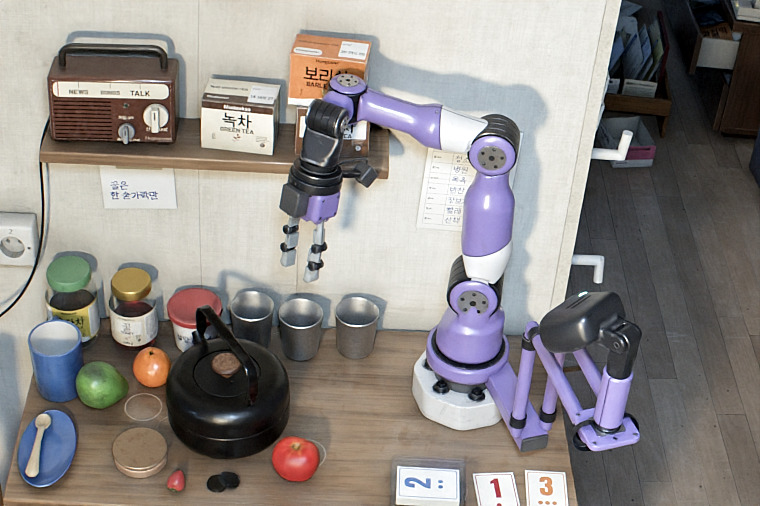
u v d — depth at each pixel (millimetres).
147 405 1792
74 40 1629
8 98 1655
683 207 3903
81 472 1667
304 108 1686
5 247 1771
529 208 1959
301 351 1923
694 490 3026
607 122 4071
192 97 1724
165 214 1830
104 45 1590
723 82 4113
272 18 1680
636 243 3715
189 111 1736
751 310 3592
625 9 4731
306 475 1731
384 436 1860
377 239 1937
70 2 1594
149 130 1655
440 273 2001
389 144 1840
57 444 1686
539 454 1903
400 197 1900
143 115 1638
